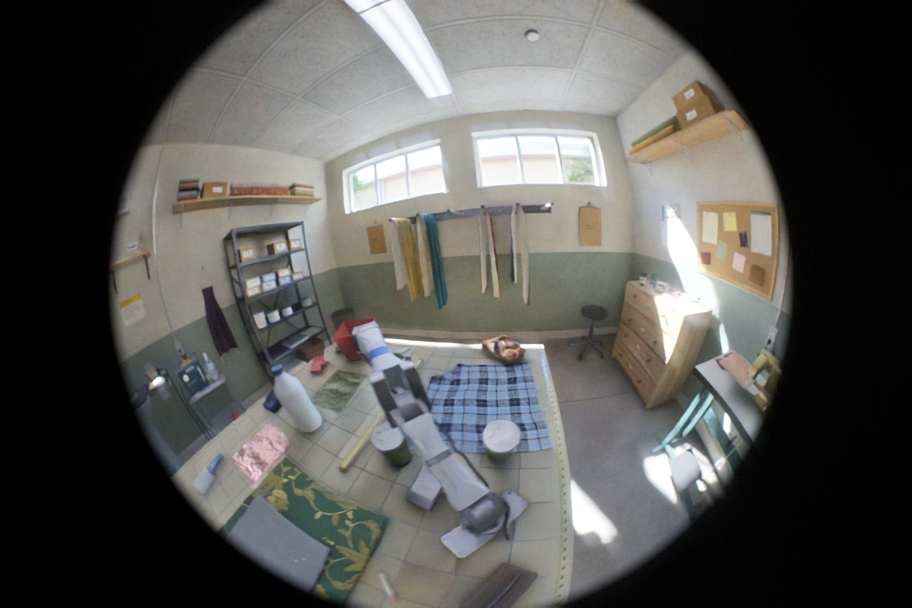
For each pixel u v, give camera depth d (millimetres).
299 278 1833
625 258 1854
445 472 230
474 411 560
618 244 1841
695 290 785
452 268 2460
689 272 858
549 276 2191
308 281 2369
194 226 717
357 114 1474
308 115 1167
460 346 968
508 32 533
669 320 828
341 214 2634
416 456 404
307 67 561
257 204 1455
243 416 386
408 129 2049
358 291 2937
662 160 887
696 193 606
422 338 2792
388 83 1096
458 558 117
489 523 156
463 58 869
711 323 570
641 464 502
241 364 1231
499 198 2085
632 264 1833
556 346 2170
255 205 1443
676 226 961
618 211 1730
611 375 1445
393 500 265
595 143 1611
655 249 1343
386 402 298
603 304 2088
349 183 2575
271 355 1435
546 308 2305
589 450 823
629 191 1603
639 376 1096
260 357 1408
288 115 1012
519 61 850
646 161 1094
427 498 252
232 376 1077
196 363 557
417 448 263
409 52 710
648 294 1111
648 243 1457
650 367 972
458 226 2294
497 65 940
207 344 863
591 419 1072
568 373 1672
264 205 1569
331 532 129
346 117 1464
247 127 802
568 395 1399
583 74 798
